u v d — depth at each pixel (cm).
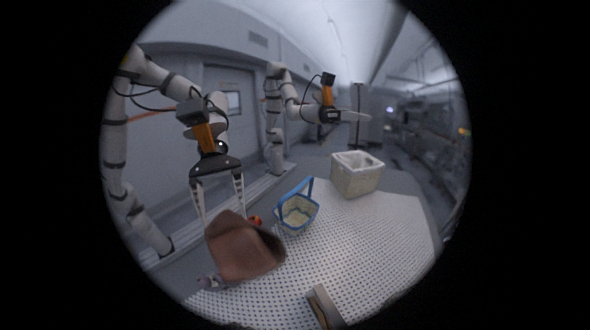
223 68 165.0
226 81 178.1
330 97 33.4
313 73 413.7
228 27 108.7
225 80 175.9
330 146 383.6
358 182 55.4
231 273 6.6
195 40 81.0
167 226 91.8
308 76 375.3
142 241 48.9
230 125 206.3
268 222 50.9
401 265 16.4
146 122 77.3
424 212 31.9
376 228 37.7
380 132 323.7
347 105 943.1
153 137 88.9
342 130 648.6
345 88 898.2
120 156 10.8
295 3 116.3
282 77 58.6
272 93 60.8
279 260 9.0
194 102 12.0
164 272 13.6
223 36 110.0
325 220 49.4
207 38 92.7
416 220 30.8
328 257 31.4
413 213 35.6
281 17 162.8
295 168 101.0
